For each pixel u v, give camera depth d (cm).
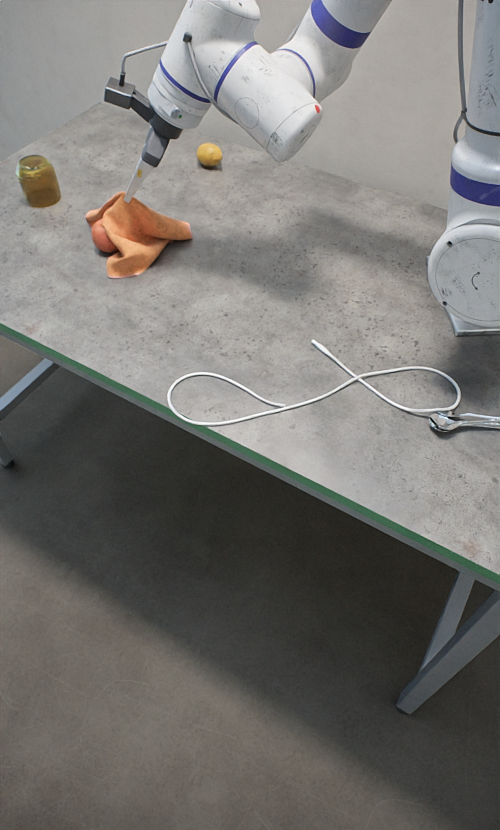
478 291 77.3
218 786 126.4
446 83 112.3
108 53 150.3
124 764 129.0
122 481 174.2
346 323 101.1
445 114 116.3
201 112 90.8
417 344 98.0
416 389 91.8
